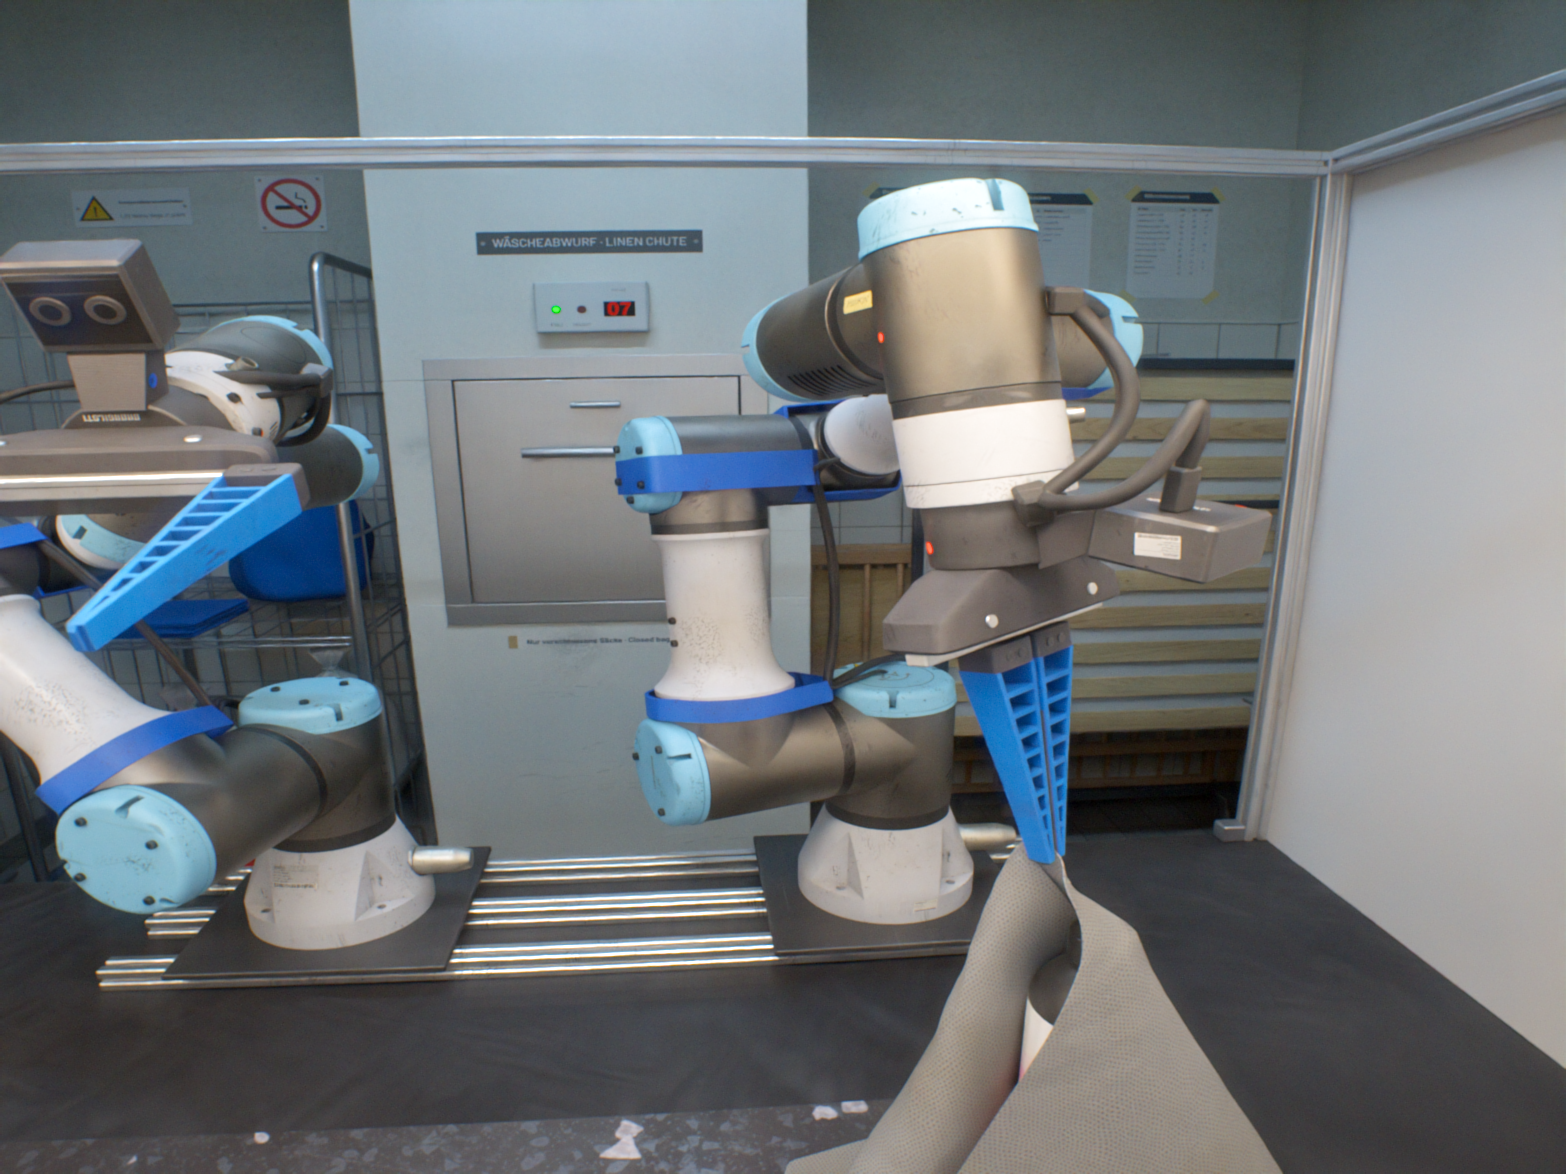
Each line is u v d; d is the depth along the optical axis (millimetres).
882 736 663
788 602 1792
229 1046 587
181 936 706
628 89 1542
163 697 1885
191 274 2188
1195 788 2400
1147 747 2469
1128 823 2449
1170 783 2658
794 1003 632
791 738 640
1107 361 348
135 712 562
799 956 676
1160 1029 387
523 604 1758
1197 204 2265
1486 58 1666
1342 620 742
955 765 2630
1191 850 835
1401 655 679
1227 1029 595
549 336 1642
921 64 2151
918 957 683
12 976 657
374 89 1520
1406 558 671
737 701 617
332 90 2099
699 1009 627
